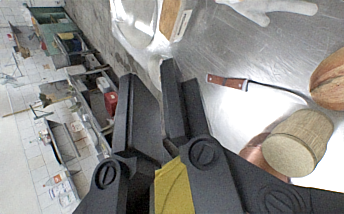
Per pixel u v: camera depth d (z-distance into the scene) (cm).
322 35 31.5
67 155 273.7
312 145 27.8
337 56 26.6
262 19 36.9
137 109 7.3
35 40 452.2
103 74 341.9
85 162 272.5
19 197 225.1
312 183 41.7
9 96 322.9
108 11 279.9
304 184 43.3
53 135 284.5
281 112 41.8
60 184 244.9
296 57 35.7
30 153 263.9
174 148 262.0
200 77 58.7
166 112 6.2
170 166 159.9
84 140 296.6
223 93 53.5
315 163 27.1
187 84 7.4
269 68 40.6
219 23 46.6
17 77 356.4
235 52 45.8
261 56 41.0
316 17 31.4
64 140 289.0
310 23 32.3
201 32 52.2
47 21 461.9
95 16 330.4
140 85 8.4
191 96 7.0
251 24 40.4
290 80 38.0
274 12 36.1
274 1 34.0
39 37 428.7
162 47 69.4
